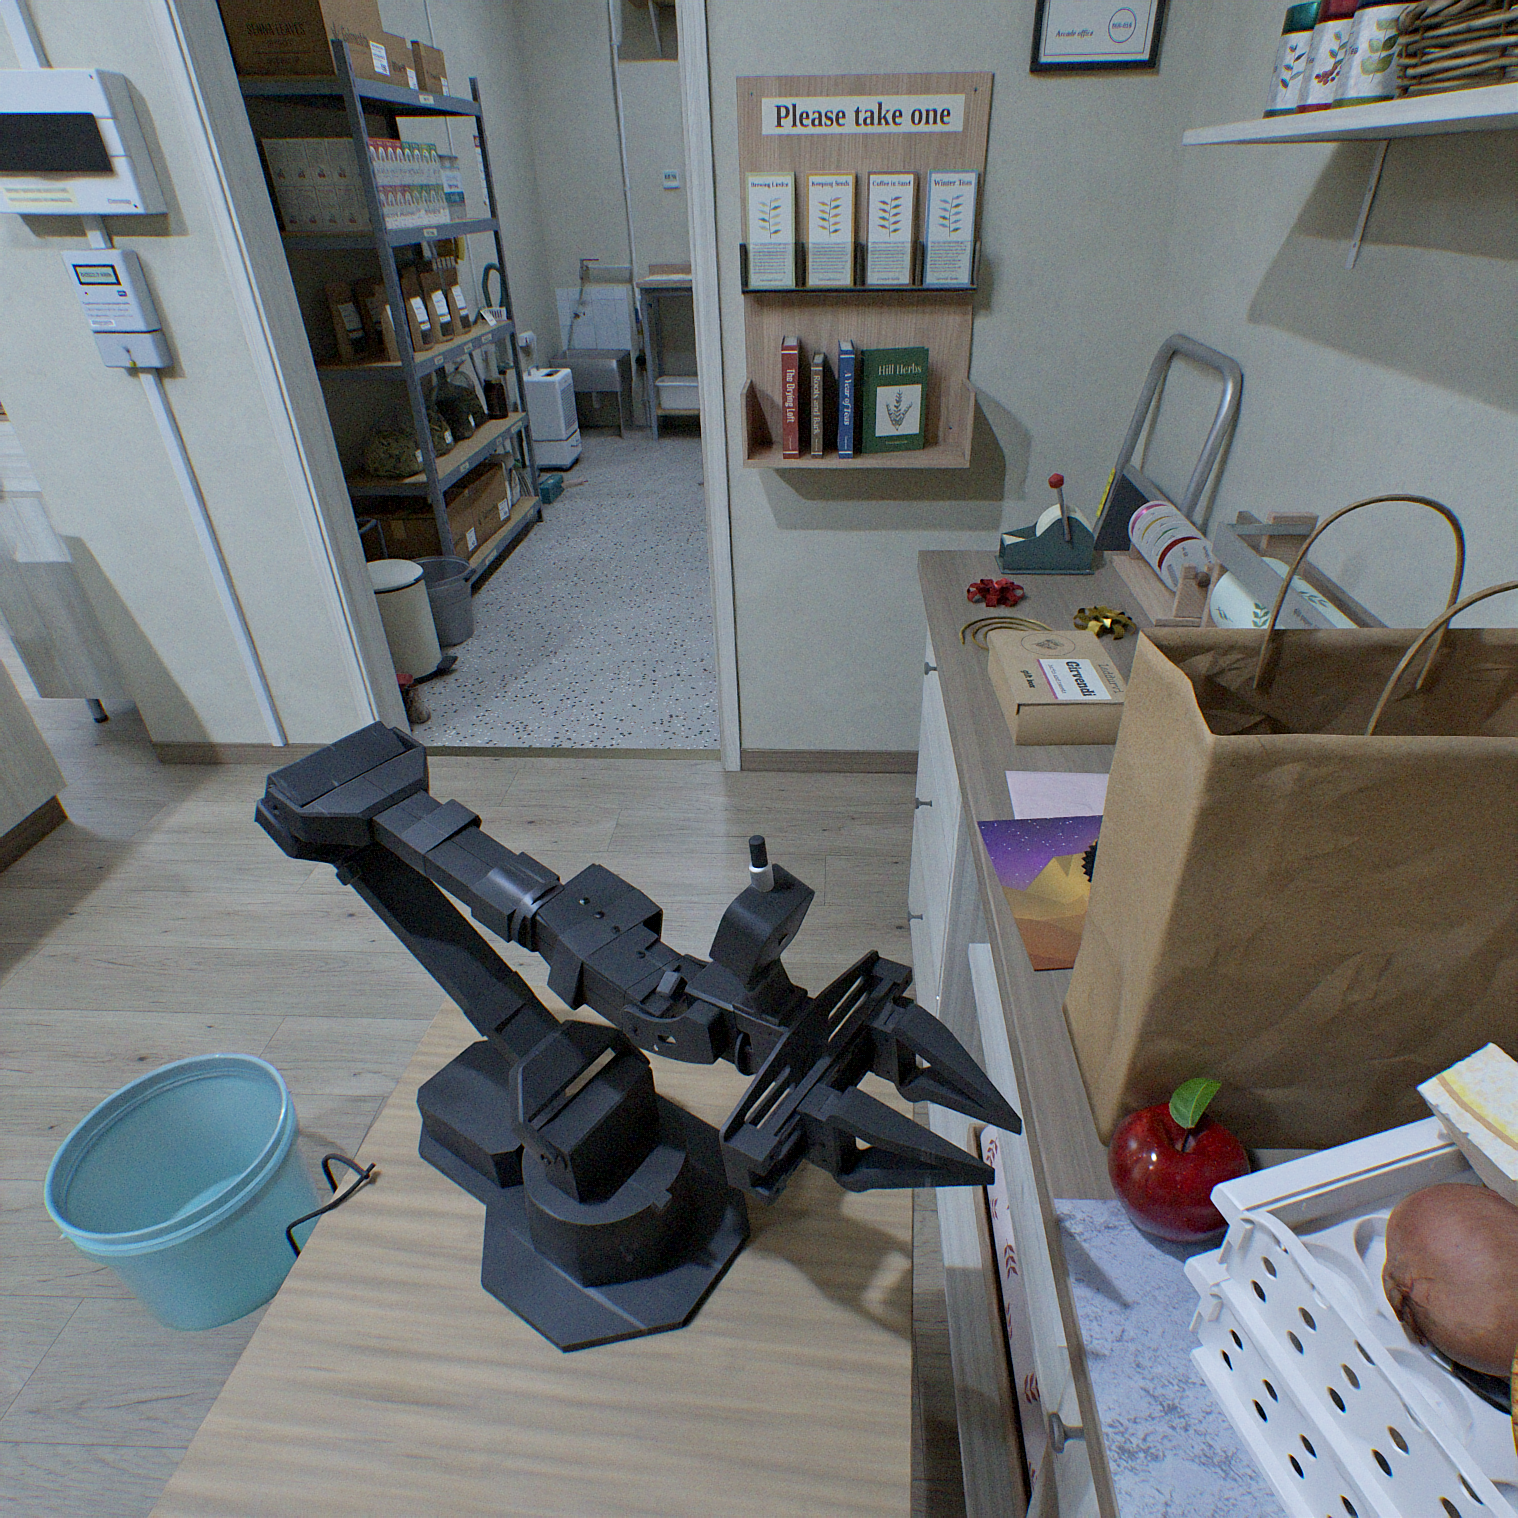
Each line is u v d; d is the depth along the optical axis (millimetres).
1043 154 1892
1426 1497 376
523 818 2516
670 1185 680
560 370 5374
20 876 2325
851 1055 491
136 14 1835
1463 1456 353
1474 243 1024
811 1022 493
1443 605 1064
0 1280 1466
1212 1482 464
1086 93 1837
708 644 3432
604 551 4297
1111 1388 500
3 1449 1271
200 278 2079
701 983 515
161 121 1926
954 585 1482
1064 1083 672
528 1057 666
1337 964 534
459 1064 810
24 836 2399
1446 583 1059
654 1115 722
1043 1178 616
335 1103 1741
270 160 2964
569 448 5432
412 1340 667
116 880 2307
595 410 6430
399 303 3100
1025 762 1038
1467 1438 405
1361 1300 459
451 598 3356
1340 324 1291
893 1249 721
